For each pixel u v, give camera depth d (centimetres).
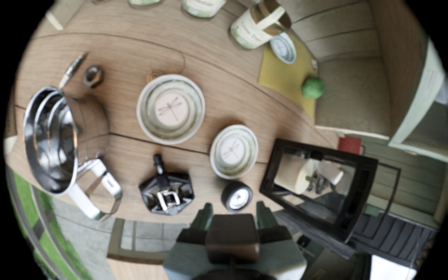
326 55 32.9
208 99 20.2
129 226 82.1
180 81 15.8
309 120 37.8
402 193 28.2
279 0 18.8
